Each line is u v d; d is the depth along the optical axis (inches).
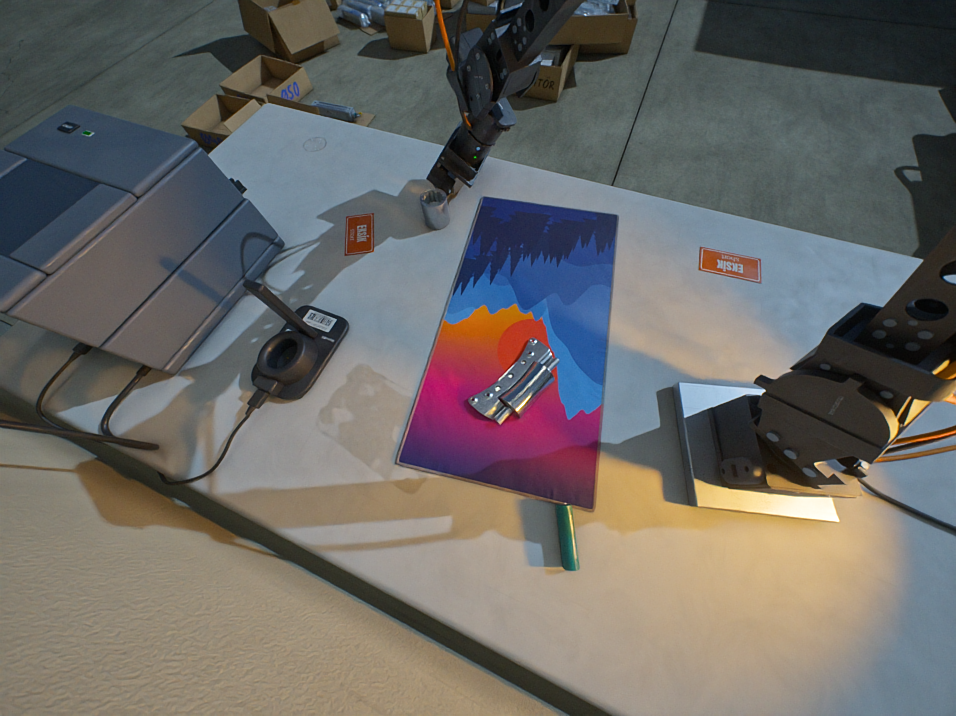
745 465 12.81
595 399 17.06
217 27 97.19
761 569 13.88
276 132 27.58
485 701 11.71
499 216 22.70
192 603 10.22
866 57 80.61
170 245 15.91
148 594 9.82
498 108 18.30
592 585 13.81
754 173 65.08
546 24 12.13
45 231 13.14
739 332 18.54
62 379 18.55
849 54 81.40
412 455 16.15
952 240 6.79
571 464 15.75
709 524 14.63
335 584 15.33
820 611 13.25
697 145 69.11
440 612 13.58
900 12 88.88
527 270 20.68
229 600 11.08
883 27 86.04
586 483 15.38
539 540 14.55
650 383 17.44
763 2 93.73
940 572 13.68
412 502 15.35
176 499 16.93
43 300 12.69
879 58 80.25
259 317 19.91
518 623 13.35
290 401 17.61
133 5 104.69
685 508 14.92
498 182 24.27
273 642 10.07
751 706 12.15
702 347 18.22
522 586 13.87
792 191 62.72
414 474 15.87
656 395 17.16
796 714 12.04
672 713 12.13
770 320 18.80
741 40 85.74
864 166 64.92
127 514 13.59
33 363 19.04
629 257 21.00
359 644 11.76
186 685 7.61
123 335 15.38
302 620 11.70
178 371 18.55
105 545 11.14
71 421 17.56
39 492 12.51
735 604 13.41
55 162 14.92
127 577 10.13
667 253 21.04
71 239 12.92
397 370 18.18
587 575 13.96
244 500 15.61
